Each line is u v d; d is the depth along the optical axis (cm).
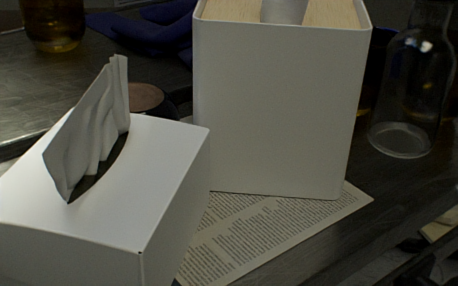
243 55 39.4
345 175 49.5
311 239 42.2
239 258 40.1
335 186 45.3
